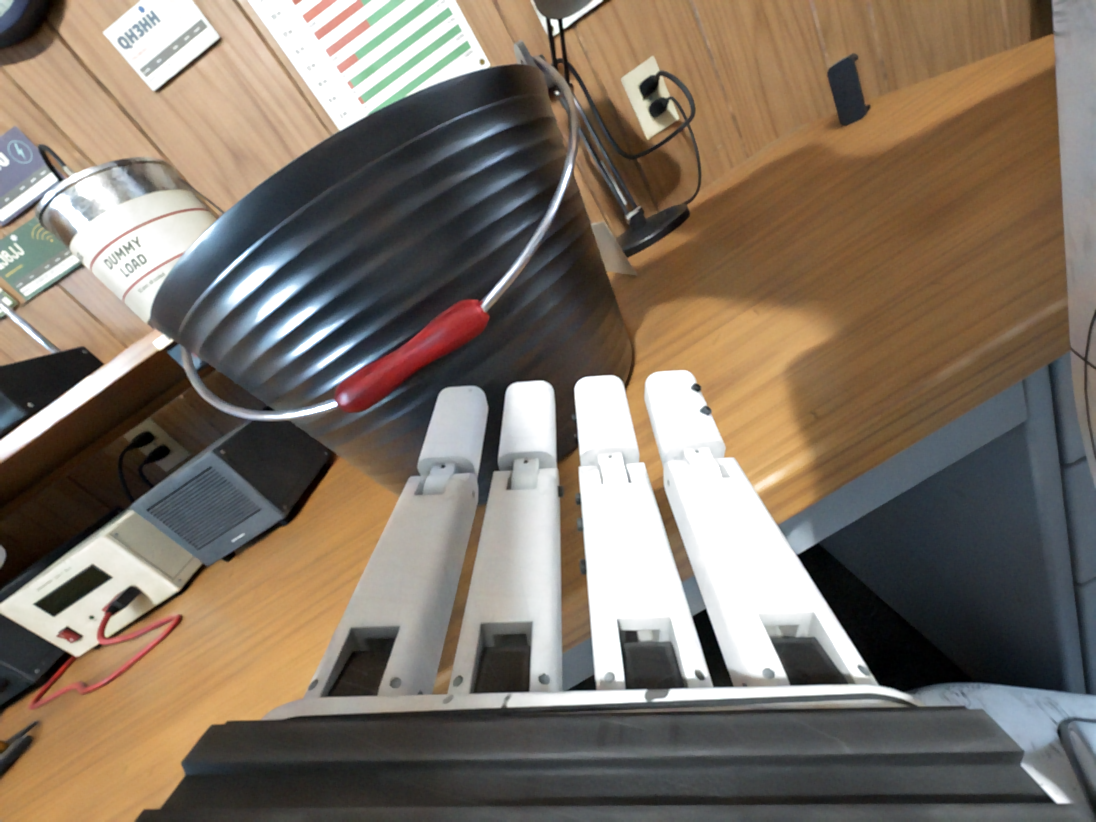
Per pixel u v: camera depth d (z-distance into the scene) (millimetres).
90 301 776
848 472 203
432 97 205
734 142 841
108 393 500
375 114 193
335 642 62
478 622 63
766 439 219
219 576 558
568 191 288
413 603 67
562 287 277
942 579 465
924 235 287
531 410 111
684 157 837
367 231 209
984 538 364
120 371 465
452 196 221
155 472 902
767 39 787
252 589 454
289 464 616
